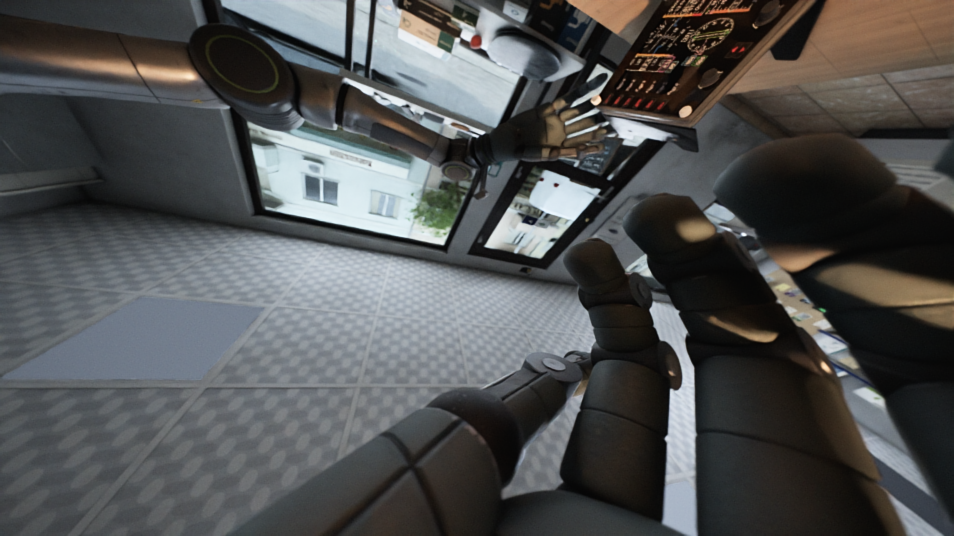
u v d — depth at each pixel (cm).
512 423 5.2
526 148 38.8
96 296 113.3
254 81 29.4
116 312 109.6
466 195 209.2
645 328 7.0
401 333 151.7
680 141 24.9
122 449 74.6
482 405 5.4
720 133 182.9
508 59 120.7
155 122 141.8
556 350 185.2
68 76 25.5
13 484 63.5
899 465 191.4
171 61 26.9
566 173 194.7
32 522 59.7
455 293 212.2
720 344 5.7
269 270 165.0
